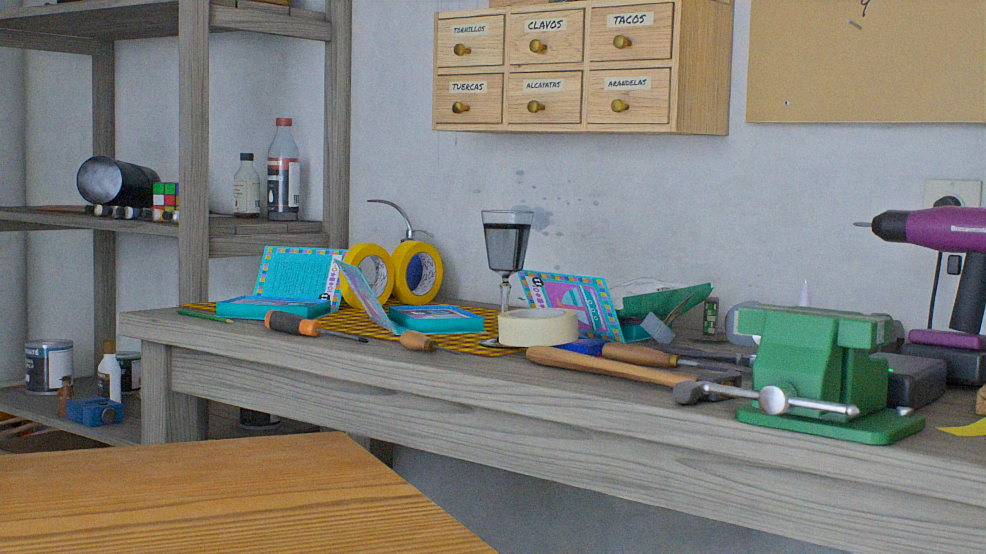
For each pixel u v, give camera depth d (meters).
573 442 1.425
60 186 3.156
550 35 1.894
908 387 1.296
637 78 1.795
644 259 2.011
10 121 3.217
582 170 2.080
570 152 2.094
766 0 1.808
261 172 2.630
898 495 1.174
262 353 1.722
